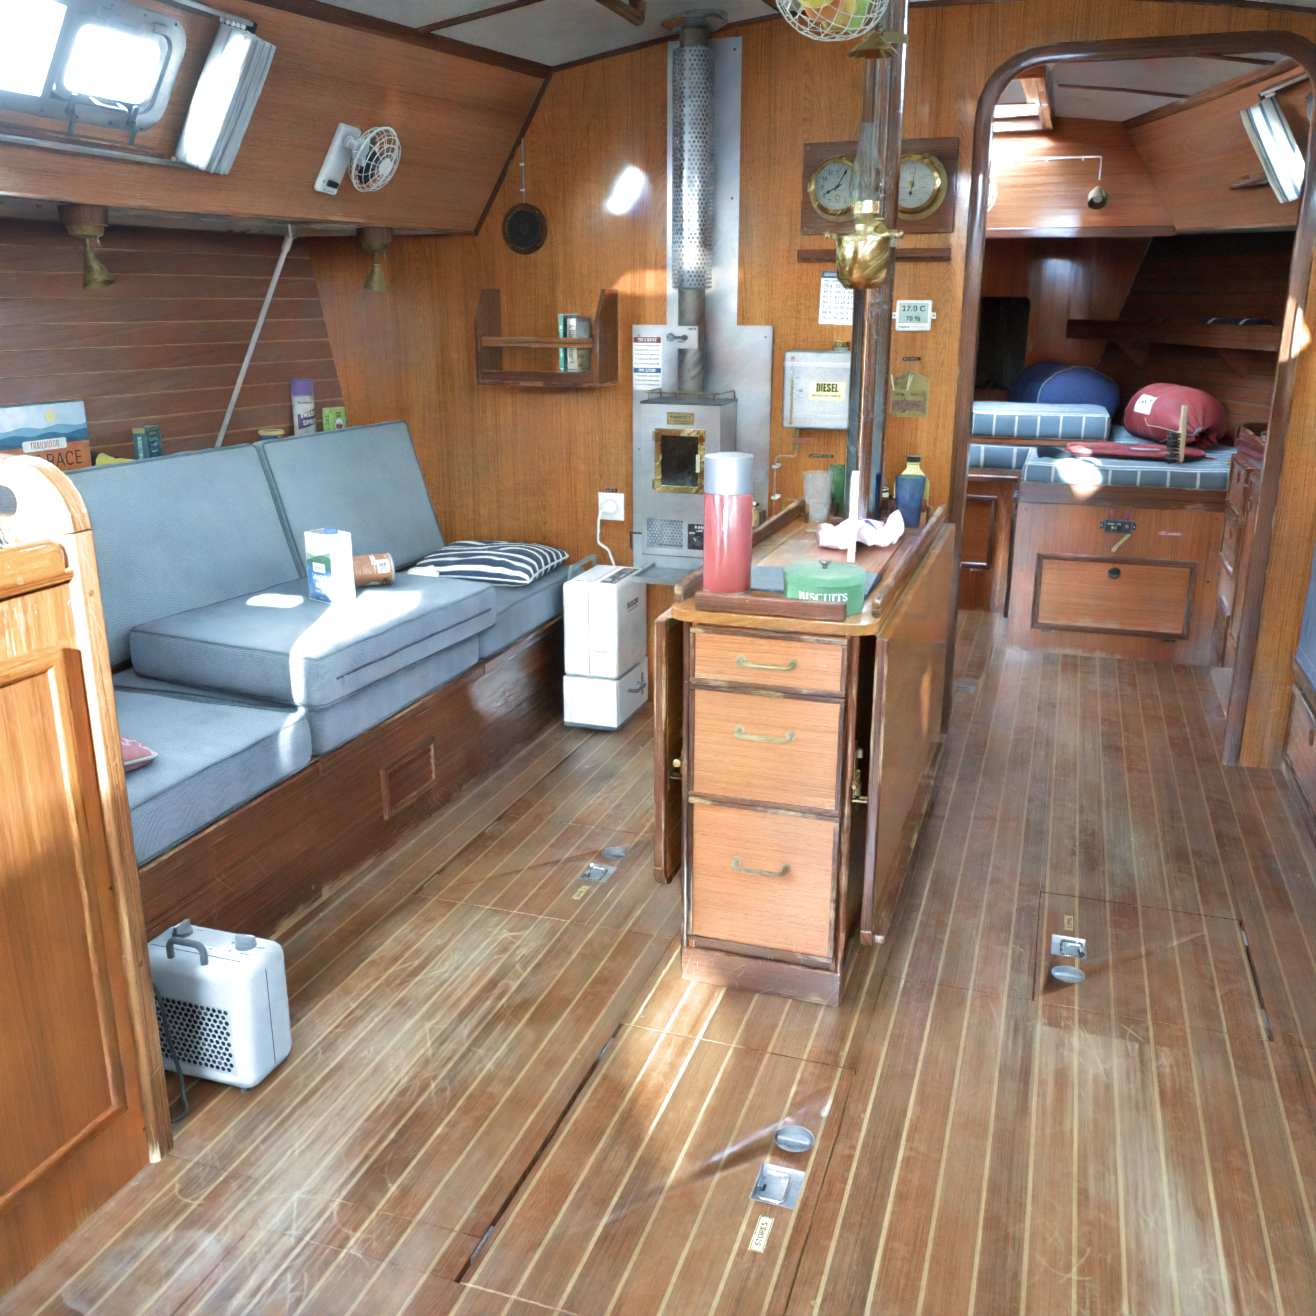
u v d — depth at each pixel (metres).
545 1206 1.704
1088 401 5.222
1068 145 4.516
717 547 2.057
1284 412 3.057
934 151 3.148
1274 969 2.312
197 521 2.963
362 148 2.940
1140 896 2.595
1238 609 3.575
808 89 3.219
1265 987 2.251
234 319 3.534
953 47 3.083
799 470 3.501
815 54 3.191
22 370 2.947
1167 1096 1.942
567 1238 1.646
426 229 3.441
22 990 1.513
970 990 2.240
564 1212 1.693
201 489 2.994
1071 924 2.479
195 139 2.577
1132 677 4.110
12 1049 1.507
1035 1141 1.837
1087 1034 2.106
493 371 3.551
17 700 1.465
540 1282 1.572
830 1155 1.813
